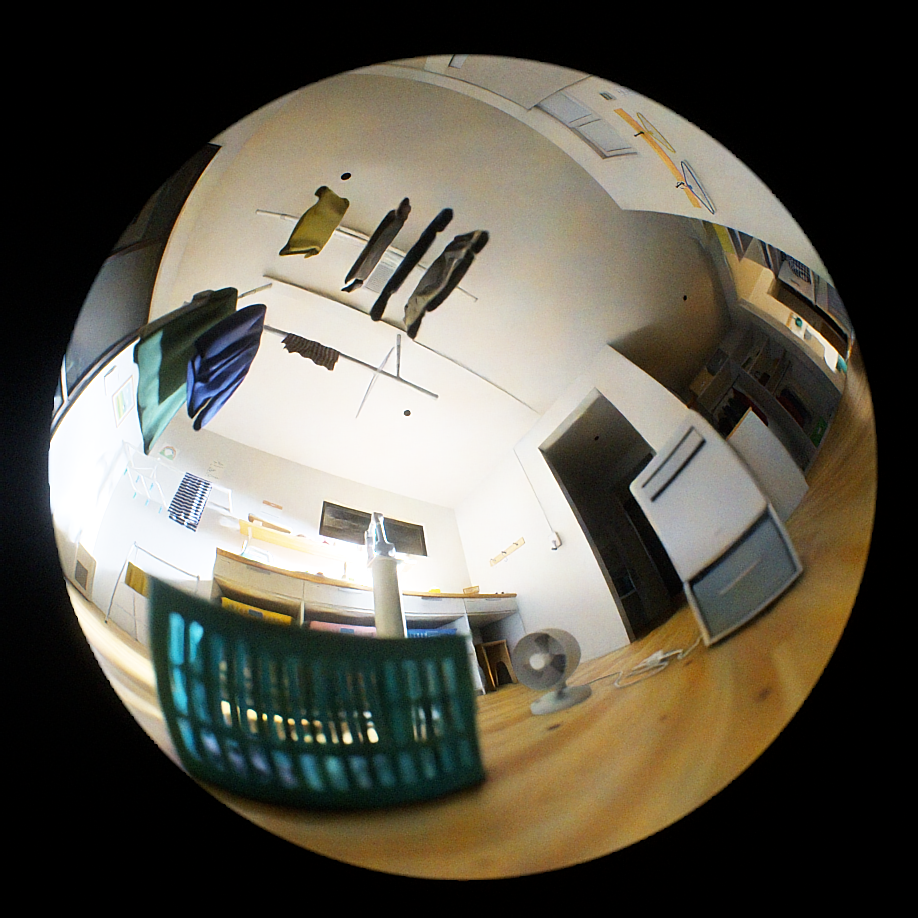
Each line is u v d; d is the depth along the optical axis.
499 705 0.833
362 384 2.077
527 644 0.760
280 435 2.189
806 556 0.148
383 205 1.069
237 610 0.174
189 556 1.116
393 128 0.510
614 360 2.086
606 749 0.159
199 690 0.136
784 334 0.876
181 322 0.332
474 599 1.975
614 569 2.974
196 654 0.192
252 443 2.143
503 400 2.496
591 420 2.906
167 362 0.350
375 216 1.122
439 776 0.154
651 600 2.504
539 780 0.136
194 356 0.397
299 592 1.222
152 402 0.331
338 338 1.739
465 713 0.252
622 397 1.950
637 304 1.878
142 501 0.910
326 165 0.647
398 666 0.261
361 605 1.421
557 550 2.093
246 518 1.715
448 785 0.145
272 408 1.970
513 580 2.364
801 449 1.017
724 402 2.227
